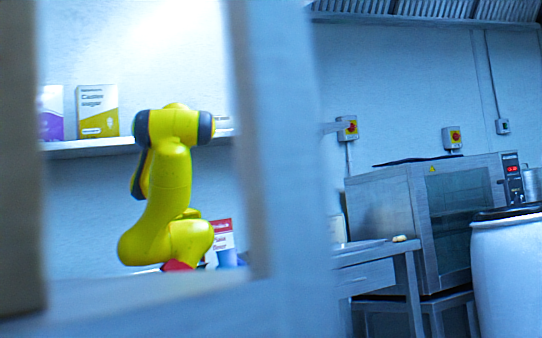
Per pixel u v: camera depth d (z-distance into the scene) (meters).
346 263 2.580
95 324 0.247
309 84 0.326
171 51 3.040
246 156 0.315
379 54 3.781
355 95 3.610
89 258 2.631
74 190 2.657
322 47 3.554
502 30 4.475
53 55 2.730
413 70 3.909
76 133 2.572
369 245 2.775
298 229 0.304
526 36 4.621
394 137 3.703
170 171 1.866
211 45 3.167
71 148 2.424
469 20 4.165
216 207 2.992
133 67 2.917
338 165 3.437
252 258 0.309
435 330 2.815
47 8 2.760
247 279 0.294
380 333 3.350
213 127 1.985
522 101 4.432
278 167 0.305
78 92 2.540
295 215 0.305
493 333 2.658
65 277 2.565
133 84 2.899
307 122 0.321
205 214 2.954
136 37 2.957
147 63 2.959
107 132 2.563
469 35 4.273
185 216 2.368
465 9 4.110
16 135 0.306
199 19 3.162
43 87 2.493
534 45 4.651
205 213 2.956
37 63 0.319
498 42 4.427
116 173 2.769
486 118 4.180
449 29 4.175
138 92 2.904
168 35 3.049
